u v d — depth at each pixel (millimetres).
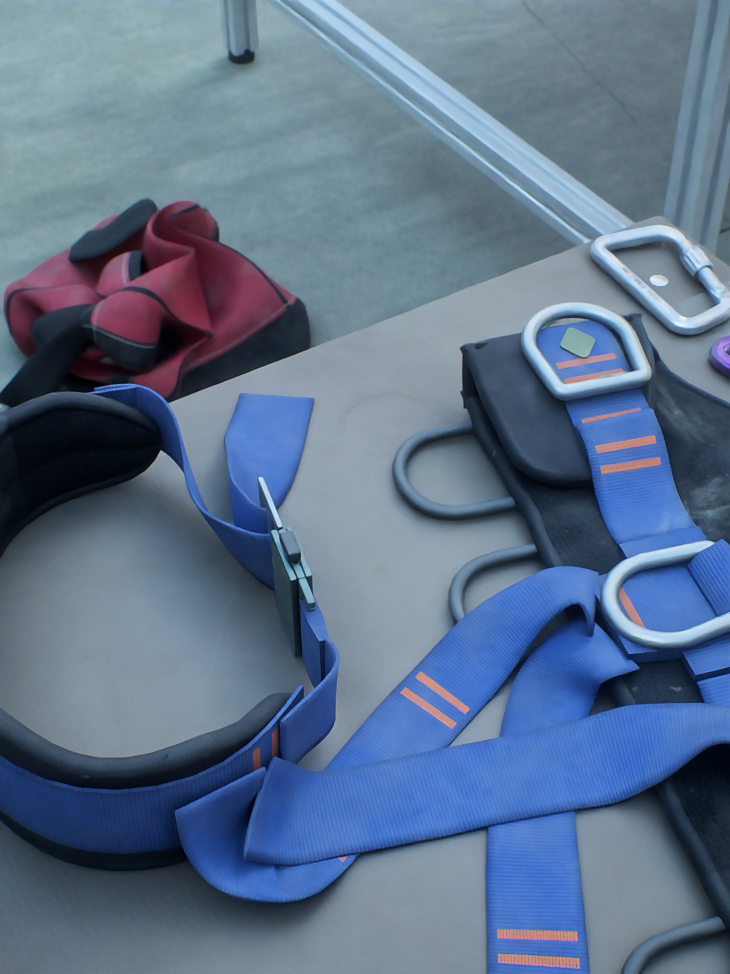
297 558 666
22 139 2428
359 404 841
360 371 863
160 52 2642
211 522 720
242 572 747
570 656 686
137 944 598
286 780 627
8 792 602
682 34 2676
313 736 642
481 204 2278
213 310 1996
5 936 601
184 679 697
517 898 610
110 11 2760
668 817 630
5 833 637
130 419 760
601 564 728
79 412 748
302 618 661
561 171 1932
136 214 2018
